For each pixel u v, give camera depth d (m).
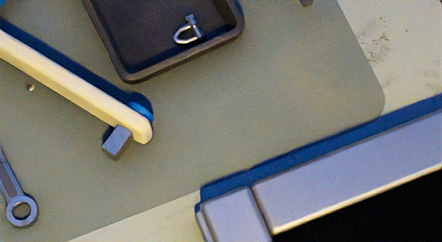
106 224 0.966
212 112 1.008
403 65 1.020
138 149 0.995
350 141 0.990
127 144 0.977
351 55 1.027
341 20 1.043
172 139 0.998
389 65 1.021
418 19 1.041
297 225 0.913
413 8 1.046
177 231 0.960
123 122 0.967
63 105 1.018
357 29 1.039
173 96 1.017
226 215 0.917
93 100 0.974
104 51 1.040
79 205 0.974
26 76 1.032
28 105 1.019
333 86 1.014
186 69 1.028
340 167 0.931
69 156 0.995
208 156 0.989
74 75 0.986
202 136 0.998
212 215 0.917
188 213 0.967
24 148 1.000
